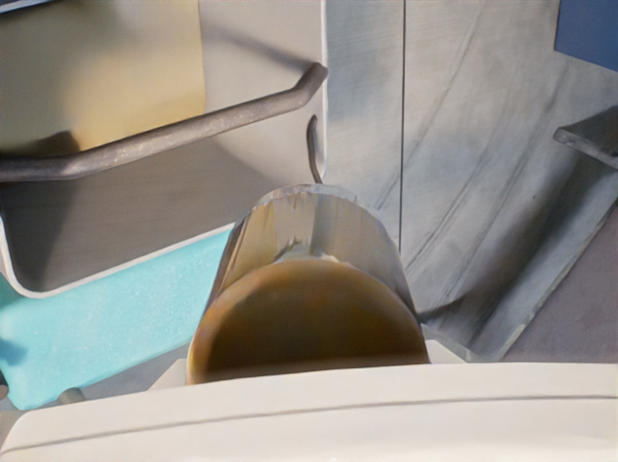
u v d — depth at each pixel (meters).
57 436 0.076
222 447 0.072
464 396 0.076
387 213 2.054
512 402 0.075
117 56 1.072
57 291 0.852
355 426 0.073
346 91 1.833
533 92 2.212
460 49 1.989
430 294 2.273
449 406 0.075
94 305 0.897
